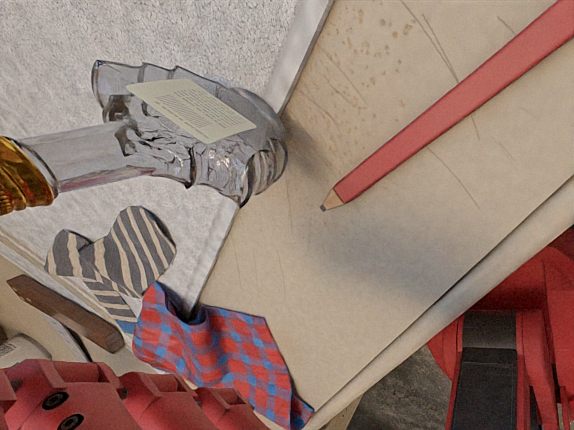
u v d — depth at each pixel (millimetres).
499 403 547
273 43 144
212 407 101
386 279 195
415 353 1571
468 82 121
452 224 160
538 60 110
